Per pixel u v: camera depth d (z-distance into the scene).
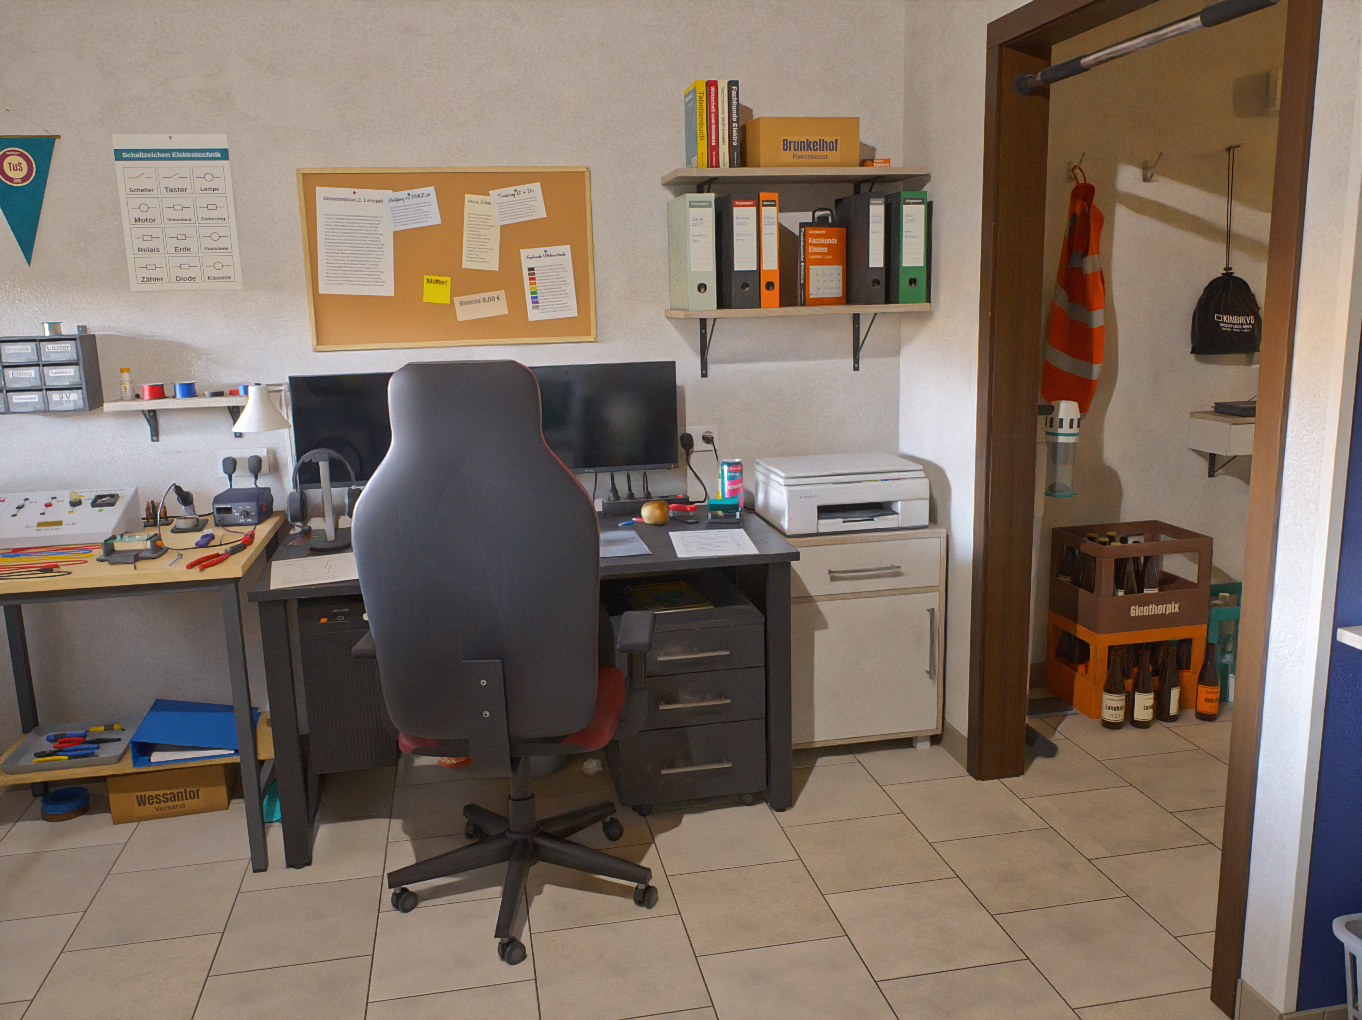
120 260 3.089
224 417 3.221
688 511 3.224
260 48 3.055
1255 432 1.971
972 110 2.982
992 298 2.921
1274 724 1.993
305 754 3.449
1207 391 3.820
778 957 2.382
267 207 3.136
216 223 3.114
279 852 2.892
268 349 3.209
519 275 3.296
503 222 3.256
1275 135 3.686
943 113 3.156
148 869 2.826
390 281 3.228
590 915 2.562
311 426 3.107
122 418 3.169
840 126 3.171
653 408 3.284
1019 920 2.495
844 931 2.474
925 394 3.405
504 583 2.169
